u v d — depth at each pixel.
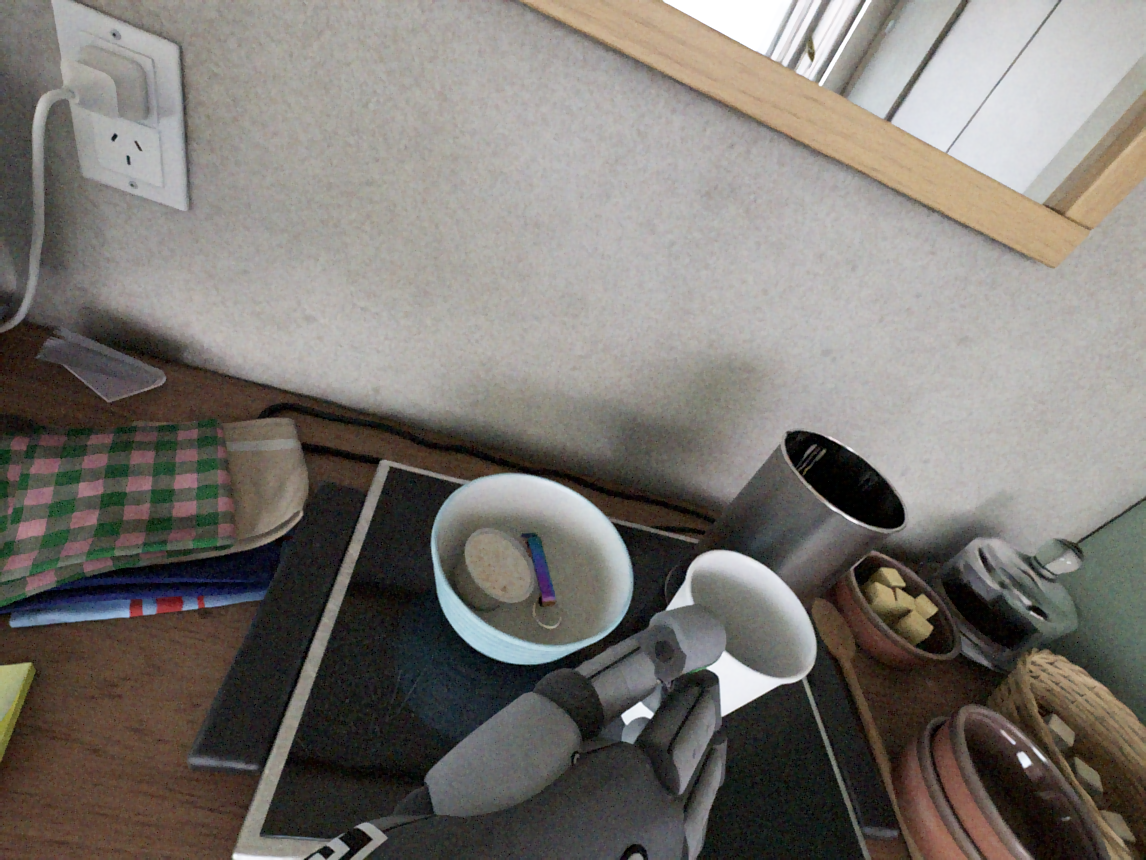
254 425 0.503
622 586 0.399
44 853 0.270
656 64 0.368
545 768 0.111
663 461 0.643
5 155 0.418
